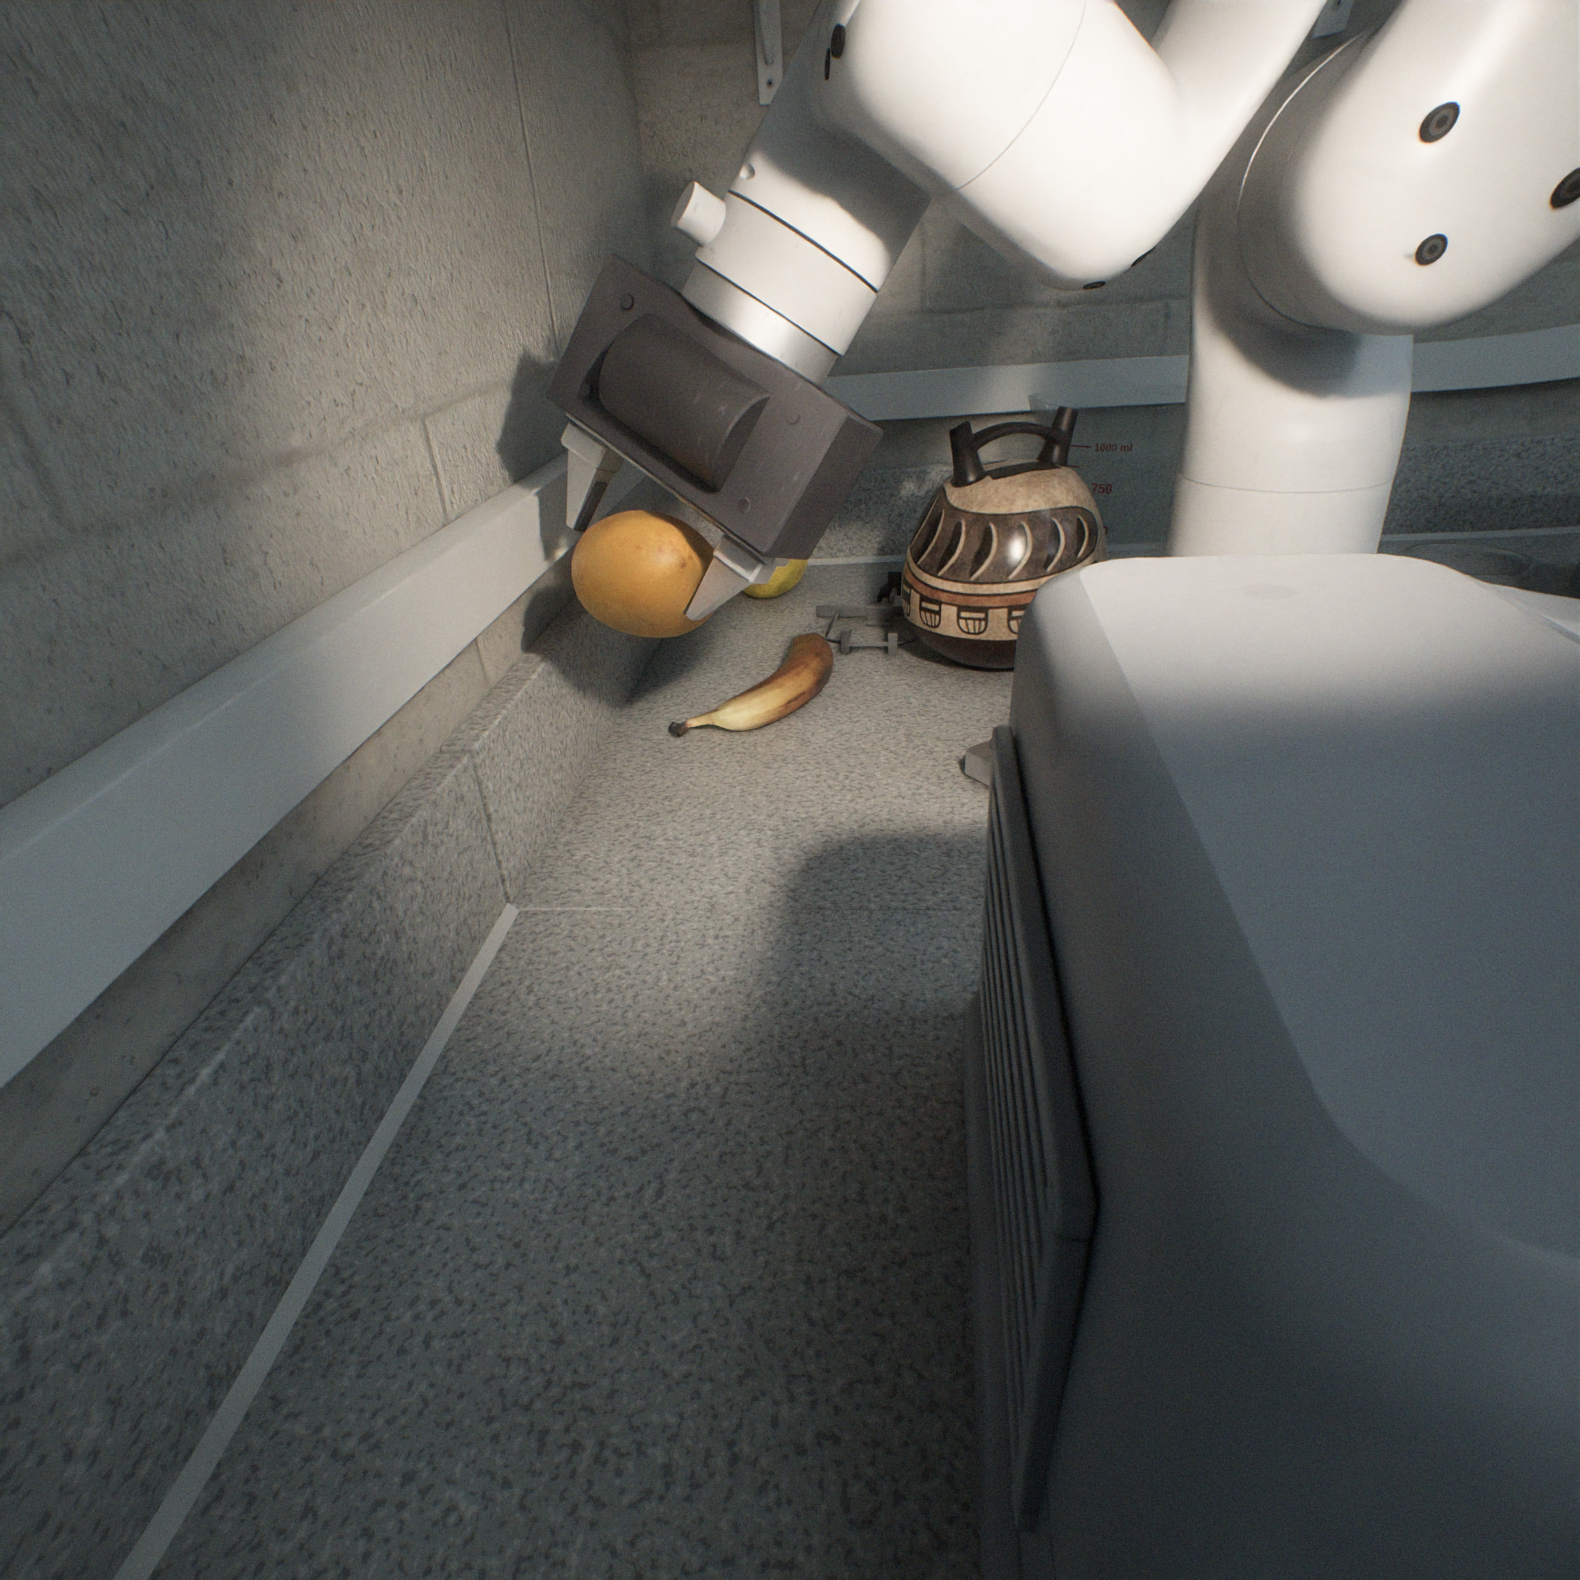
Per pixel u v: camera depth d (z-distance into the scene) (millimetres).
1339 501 422
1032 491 643
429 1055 395
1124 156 317
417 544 429
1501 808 138
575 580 455
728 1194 328
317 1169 320
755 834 536
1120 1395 114
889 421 962
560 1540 240
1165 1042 111
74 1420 225
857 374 944
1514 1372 75
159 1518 250
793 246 376
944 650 701
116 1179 236
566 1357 282
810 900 476
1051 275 358
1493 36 296
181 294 287
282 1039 302
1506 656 185
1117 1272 116
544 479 552
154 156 279
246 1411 274
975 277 894
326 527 363
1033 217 331
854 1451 254
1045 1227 139
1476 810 138
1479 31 297
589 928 468
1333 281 334
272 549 331
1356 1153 88
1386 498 437
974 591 656
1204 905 125
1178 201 332
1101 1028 131
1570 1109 91
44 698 238
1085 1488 129
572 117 665
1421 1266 80
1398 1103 93
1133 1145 111
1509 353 862
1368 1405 80
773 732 654
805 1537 237
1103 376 902
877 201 373
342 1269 313
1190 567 248
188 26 299
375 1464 259
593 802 582
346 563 377
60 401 244
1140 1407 107
